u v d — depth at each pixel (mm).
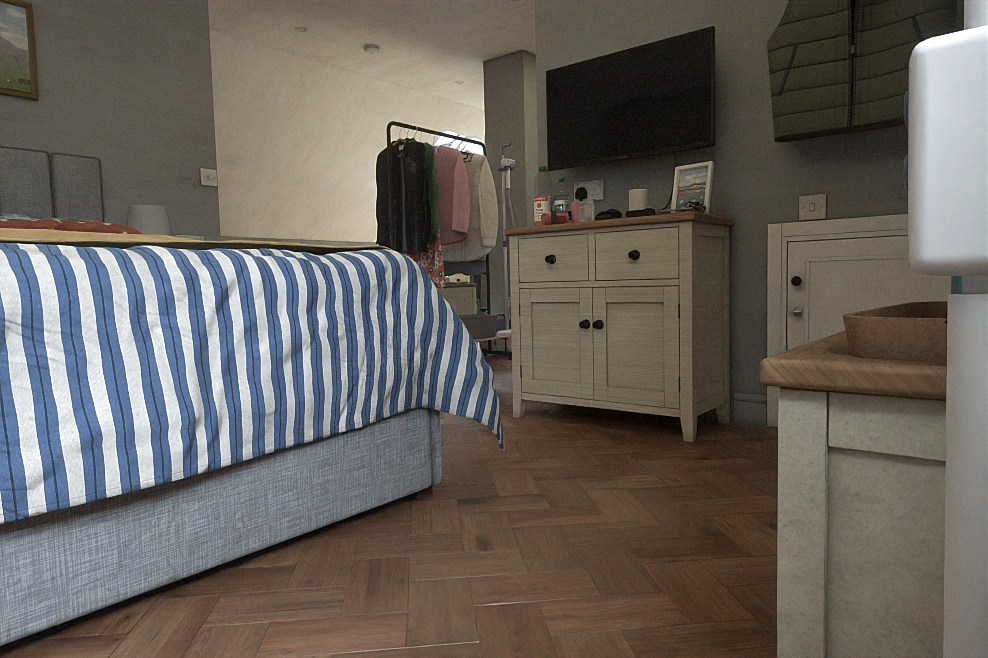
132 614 1137
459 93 6143
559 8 2877
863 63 2053
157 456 1064
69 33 2904
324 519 1426
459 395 1594
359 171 6558
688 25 2523
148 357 1082
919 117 326
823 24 2110
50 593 1022
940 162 320
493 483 1825
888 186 2145
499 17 4404
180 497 1176
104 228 2100
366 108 5871
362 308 1475
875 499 614
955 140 316
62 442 968
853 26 2123
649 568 1265
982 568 328
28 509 937
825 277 2269
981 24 321
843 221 2222
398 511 1619
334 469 1442
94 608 1073
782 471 655
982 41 308
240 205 6086
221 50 4652
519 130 5100
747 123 2411
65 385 991
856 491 623
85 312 1026
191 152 3343
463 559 1328
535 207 2766
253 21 4365
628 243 2328
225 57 4715
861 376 592
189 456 1112
